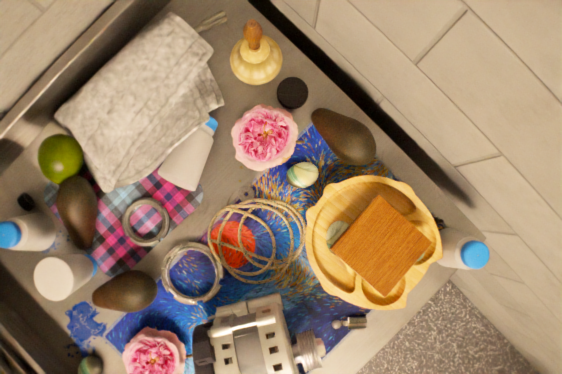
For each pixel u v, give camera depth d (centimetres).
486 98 51.2
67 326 75.8
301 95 75.5
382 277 66.6
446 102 60.3
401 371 164.4
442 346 164.7
